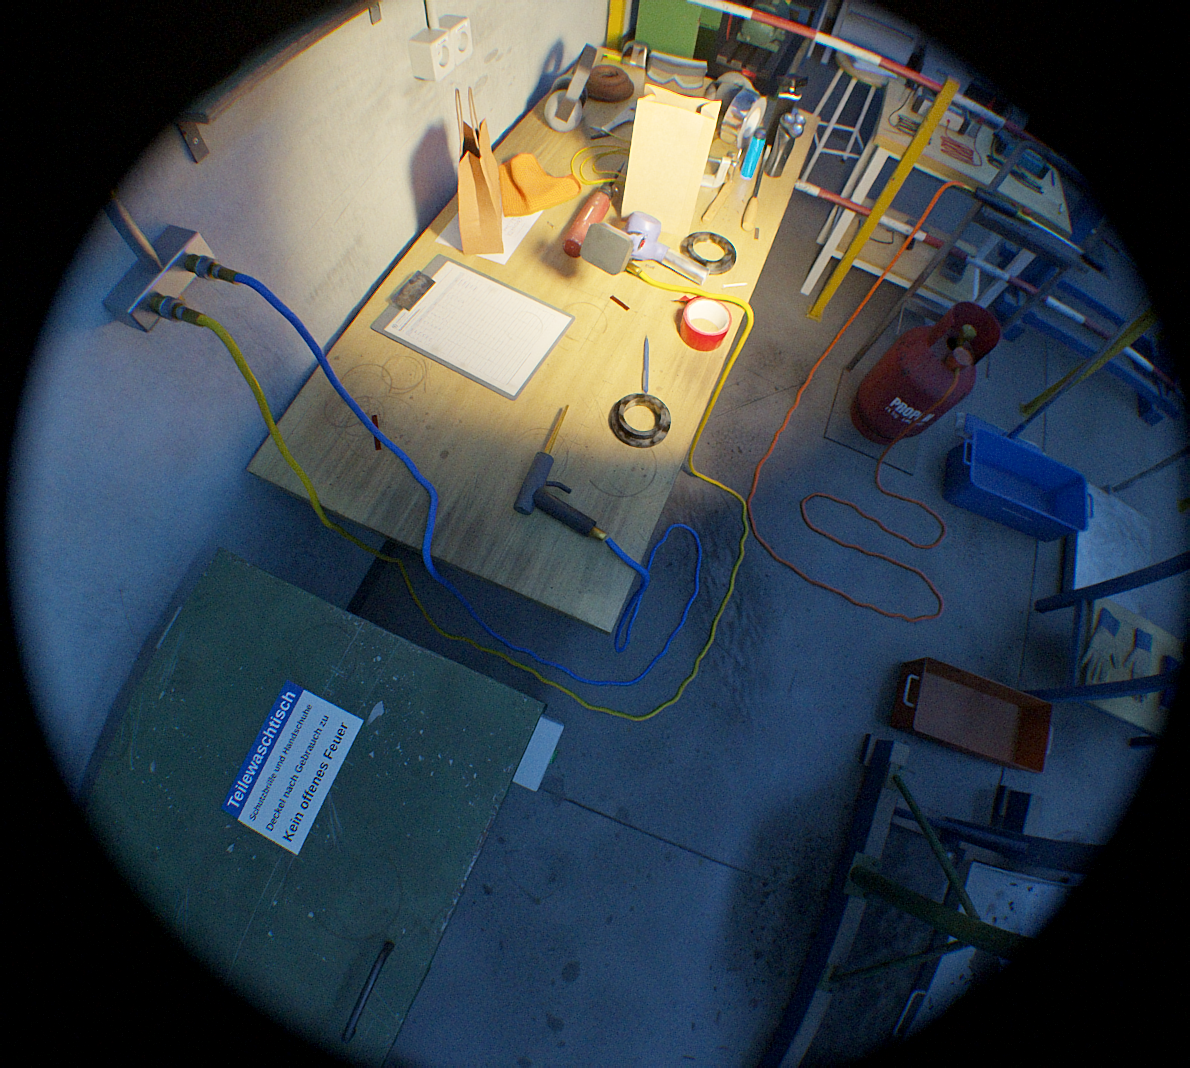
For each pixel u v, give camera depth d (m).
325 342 0.984
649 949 1.371
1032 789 1.575
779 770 1.558
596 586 0.840
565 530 0.868
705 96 1.262
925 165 1.485
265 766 0.661
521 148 1.173
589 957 1.354
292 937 0.593
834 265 2.264
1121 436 2.106
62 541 0.598
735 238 1.117
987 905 1.069
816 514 1.848
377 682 0.711
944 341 1.549
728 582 1.743
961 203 2.533
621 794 1.508
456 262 1.035
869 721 1.623
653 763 1.542
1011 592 1.806
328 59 0.663
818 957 1.315
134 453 0.674
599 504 0.887
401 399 0.926
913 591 1.779
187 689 0.684
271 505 1.026
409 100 0.879
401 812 0.659
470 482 0.884
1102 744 1.636
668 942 1.380
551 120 1.156
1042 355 2.211
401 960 0.598
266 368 0.864
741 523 1.816
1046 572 1.844
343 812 0.652
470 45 0.877
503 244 1.062
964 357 1.463
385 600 1.643
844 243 1.933
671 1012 1.314
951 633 1.738
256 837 0.630
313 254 0.851
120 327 0.575
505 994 1.304
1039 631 1.764
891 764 1.450
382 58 0.761
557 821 1.471
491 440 0.912
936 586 1.792
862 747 1.595
